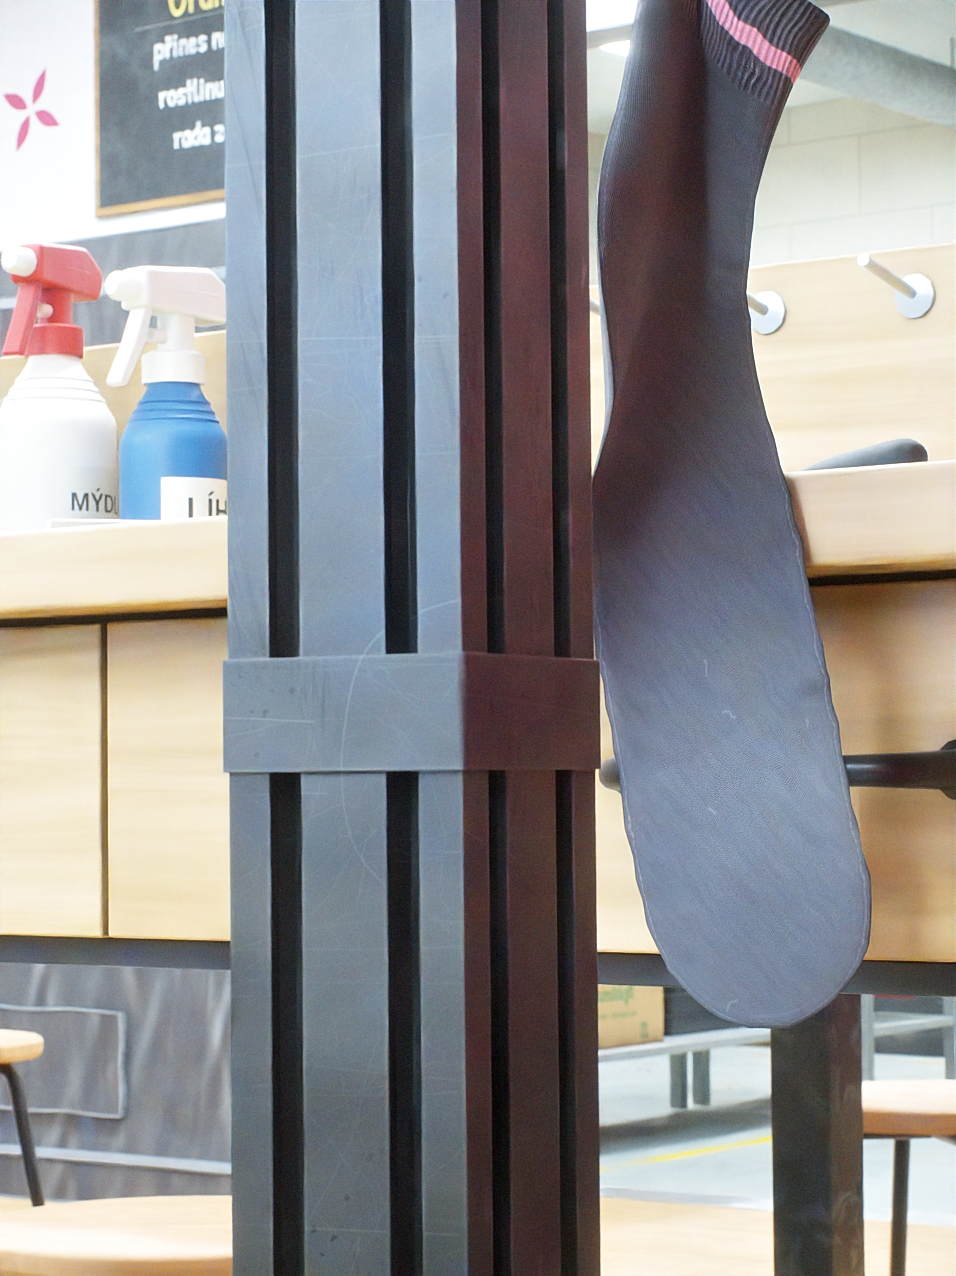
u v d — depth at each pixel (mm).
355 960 698
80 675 1299
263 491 714
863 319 1603
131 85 6825
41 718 1311
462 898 685
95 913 1290
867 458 1351
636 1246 5393
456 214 691
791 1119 2329
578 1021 727
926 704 1066
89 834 1293
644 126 1036
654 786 1059
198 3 6716
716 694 1057
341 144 707
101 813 1291
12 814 1320
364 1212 695
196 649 1262
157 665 1274
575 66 740
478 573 694
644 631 1061
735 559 1058
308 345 709
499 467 706
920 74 8866
